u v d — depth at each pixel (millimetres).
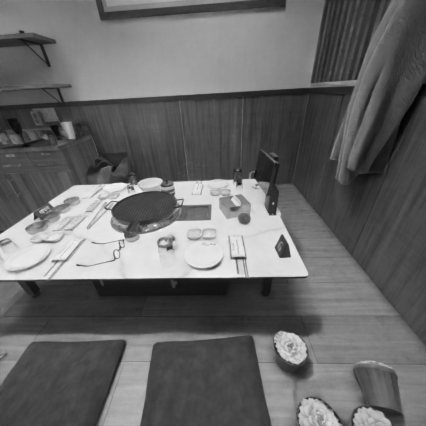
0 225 2031
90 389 700
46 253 841
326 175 1506
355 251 1204
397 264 919
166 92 1785
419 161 805
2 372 796
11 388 714
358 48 1117
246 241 863
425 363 752
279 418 647
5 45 1595
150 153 2075
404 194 874
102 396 696
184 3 1478
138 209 1060
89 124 1944
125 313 986
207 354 776
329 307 960
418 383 704
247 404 647
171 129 1947
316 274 1131
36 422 637
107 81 1754
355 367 699
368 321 895
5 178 1755
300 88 1734
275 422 640
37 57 1679
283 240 760
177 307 1000
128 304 1028
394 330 857
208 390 684
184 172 2174
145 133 1973
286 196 1953
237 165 2116
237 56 1637
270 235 890
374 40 796
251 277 702
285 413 656
